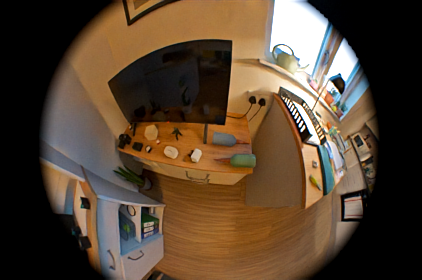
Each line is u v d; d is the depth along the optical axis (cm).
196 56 22.3
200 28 18.4
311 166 18.3
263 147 62.6
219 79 30.1
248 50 27.4
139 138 55.8
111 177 43.4
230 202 77.8
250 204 63.0
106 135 40.3
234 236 55.8
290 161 30.1
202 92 36.1
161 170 87.9
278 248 28.2
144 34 13.5
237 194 81.6
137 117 51.3
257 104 57.8
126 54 20.8
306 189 14.7
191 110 45.0
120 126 57.1
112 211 14.9
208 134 55.7
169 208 73.6
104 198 13.5
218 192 83.8
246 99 56.0
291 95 37.3
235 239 53.2
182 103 41.7
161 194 80.9
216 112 44.5
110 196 18.6
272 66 28.2
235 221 66.2
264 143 61.4
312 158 19.8
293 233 34.3
